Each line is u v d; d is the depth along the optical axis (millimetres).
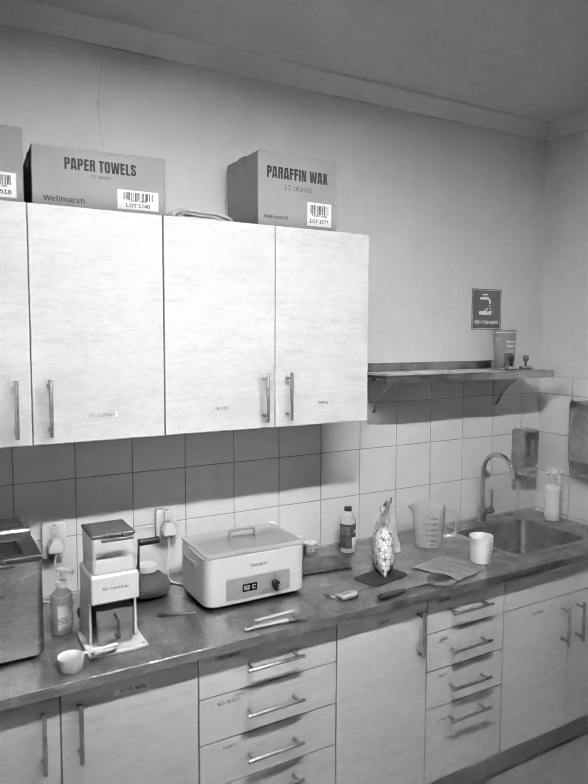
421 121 2963
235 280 2210
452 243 3104
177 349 2126
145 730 1898
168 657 1878
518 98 2943
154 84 2360
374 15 2175
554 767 2798
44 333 1923
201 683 1976
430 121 2989
